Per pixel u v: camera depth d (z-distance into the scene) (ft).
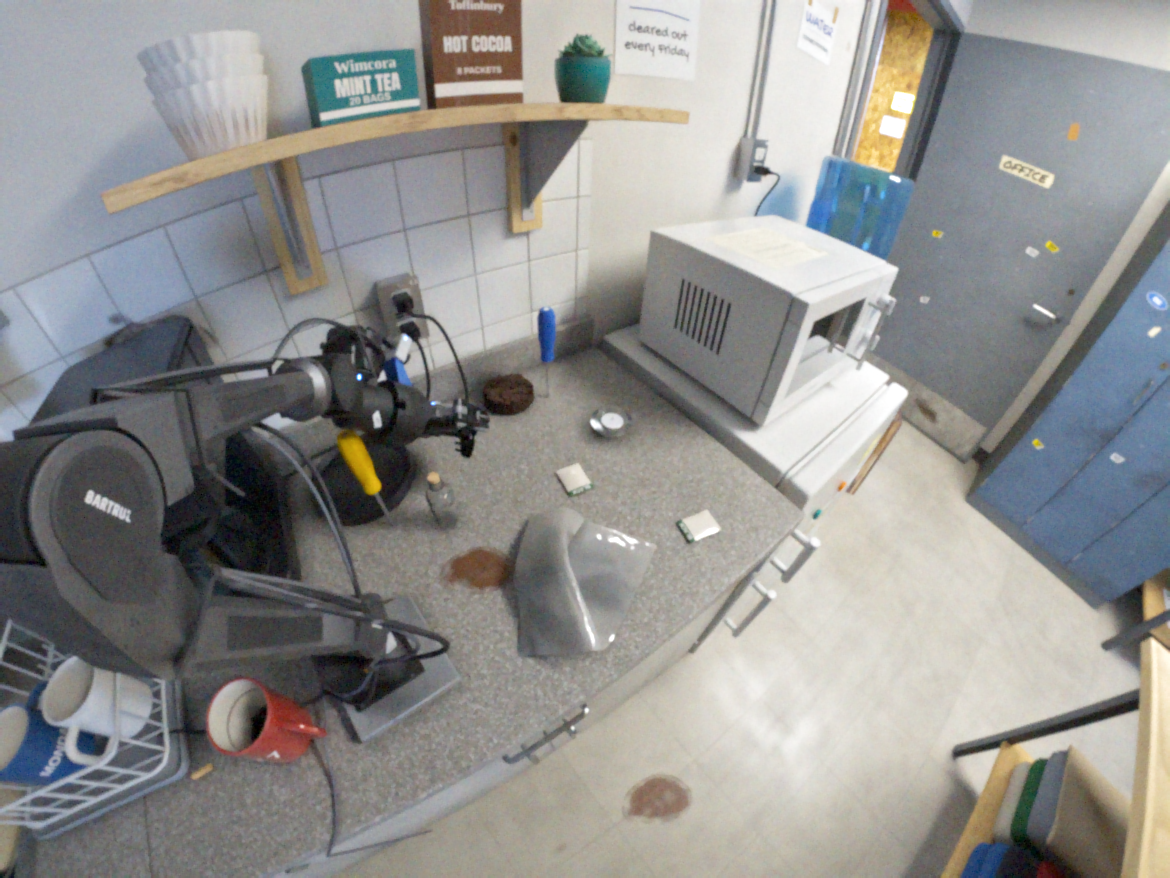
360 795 1.053
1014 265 4.508
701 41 2.078
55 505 0.258
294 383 0.901
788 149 3.198
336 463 2.109
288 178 1.371
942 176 4.863
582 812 3.019
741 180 3.115
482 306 2.463
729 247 2.299
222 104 0.807
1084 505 3.913
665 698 3.852
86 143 0.826
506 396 2.481
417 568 1.751
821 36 2.509
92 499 0.306
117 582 0.323
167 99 0.710
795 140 3.174
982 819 2.053
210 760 1.016
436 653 0.955
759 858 2.631
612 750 3.463
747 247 2.334
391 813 1.030
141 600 0.353
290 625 0.751
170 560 0.421
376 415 1.405
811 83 2.817
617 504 2.059
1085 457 3.787
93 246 1.021
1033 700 3.267
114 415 0.355
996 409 5.544
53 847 0.628
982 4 3.273
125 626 0.334
